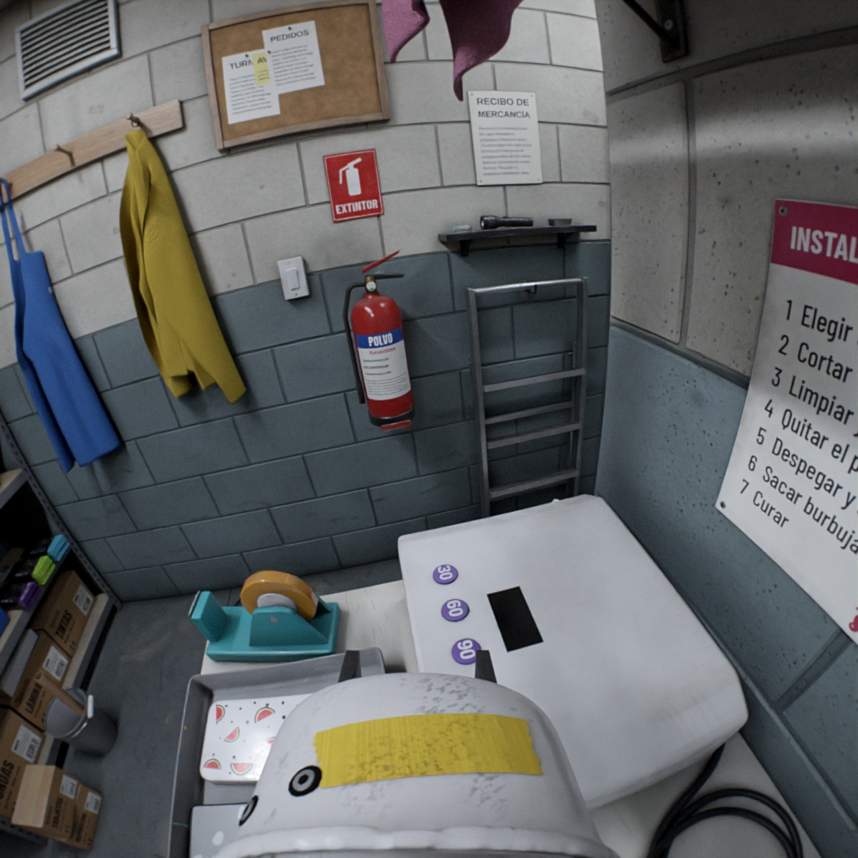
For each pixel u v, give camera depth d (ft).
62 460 3.395
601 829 0.635
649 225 0.864
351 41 2.658
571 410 5.033
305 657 1.120
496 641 0.828
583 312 4.237
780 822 0.503
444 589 0.976
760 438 0.676
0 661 2.463
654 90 0.667
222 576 5.188
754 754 0.686
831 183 0.392
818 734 0.509
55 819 1.787
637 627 0.795
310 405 4.338
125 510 4.373
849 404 0.464
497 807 0.168
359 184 3.384
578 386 4.744
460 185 3.599
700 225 0.706
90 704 2.942
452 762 0.198
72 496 4.086
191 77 2.502
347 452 4.710
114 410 3.784
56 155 2.380
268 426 4.337
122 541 4.562
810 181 0.427
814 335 0.508
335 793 0.175
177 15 2.135
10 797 1.836
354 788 0.178
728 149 0.561
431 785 0.181
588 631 0.812
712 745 0.605
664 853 0.535
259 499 4.742
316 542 5.241
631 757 0.576
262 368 4.022
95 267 3.080
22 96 1.929
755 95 0.449
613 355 1.178
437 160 3.431
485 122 3.301
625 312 1.067
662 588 0.872
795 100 0.383
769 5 0.323
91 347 3.409
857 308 0.415
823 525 0.539
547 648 0.793
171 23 2.160
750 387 0.680
